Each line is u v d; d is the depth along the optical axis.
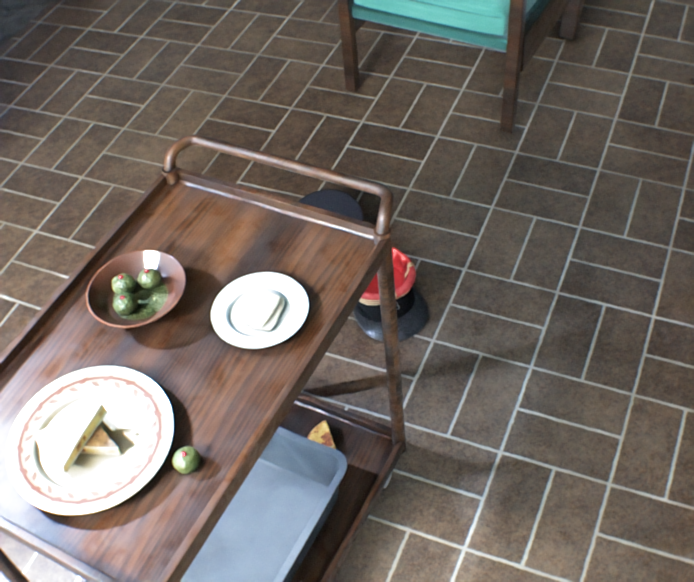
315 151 2.925
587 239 2.551
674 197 2.630
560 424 2.159
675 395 2.176
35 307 2.589
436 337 2.373
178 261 1.500
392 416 1.931
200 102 3.170
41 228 2.815
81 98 3.269
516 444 2.135
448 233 2.621
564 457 2.098
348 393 2.283
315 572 1.838
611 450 2.096
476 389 2.252
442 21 2.733
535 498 2.036
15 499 1.276
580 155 2.791
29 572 2.029
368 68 3.205
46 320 1.497
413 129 2.951
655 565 1.894
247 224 1.609
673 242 2.511
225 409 1.348
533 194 2.694
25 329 1.465
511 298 2.436
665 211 2.595
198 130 3.063
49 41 3.569
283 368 1.389
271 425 1.309
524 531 1.984
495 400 2.224
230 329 1.432
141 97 3.230
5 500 1.276
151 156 2.995
